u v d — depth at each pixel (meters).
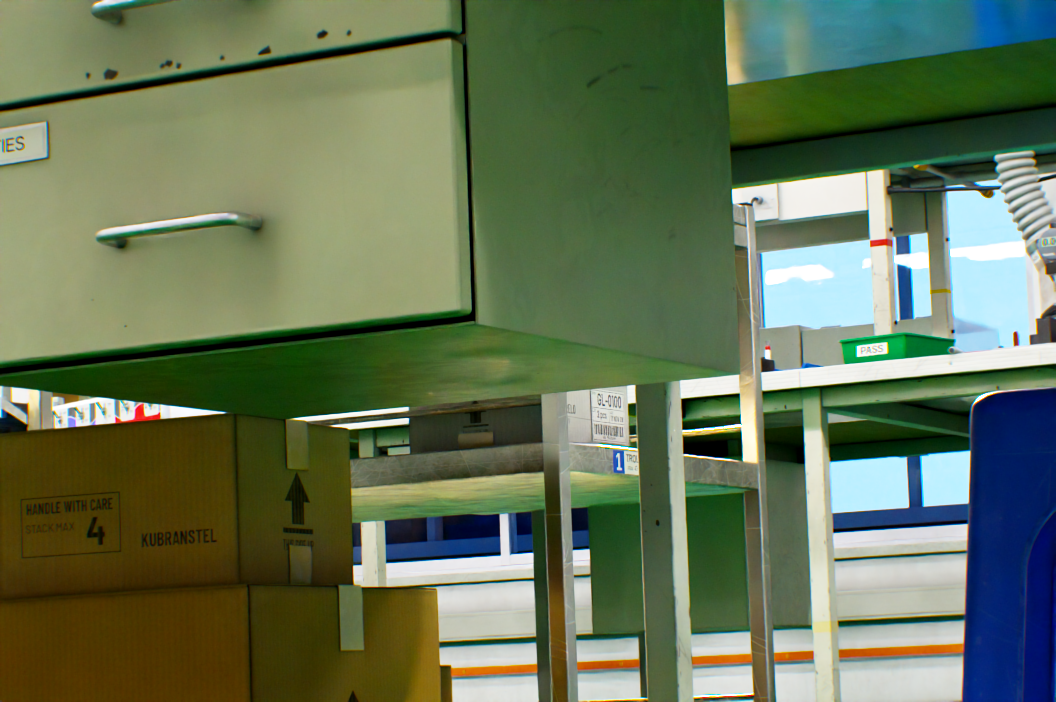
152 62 1.952
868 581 9.477
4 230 2.001
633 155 2.069
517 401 3.421
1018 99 2.952
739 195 6.352
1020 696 2.511
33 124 1.994
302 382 2.131
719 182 2.204
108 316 1.954
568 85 1.984
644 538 3.160
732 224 2.220
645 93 2.096
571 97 1.987
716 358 2.172
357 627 3.076
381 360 2.013
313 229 1.881
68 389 2.111
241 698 2.886
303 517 3.113
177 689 2.921
